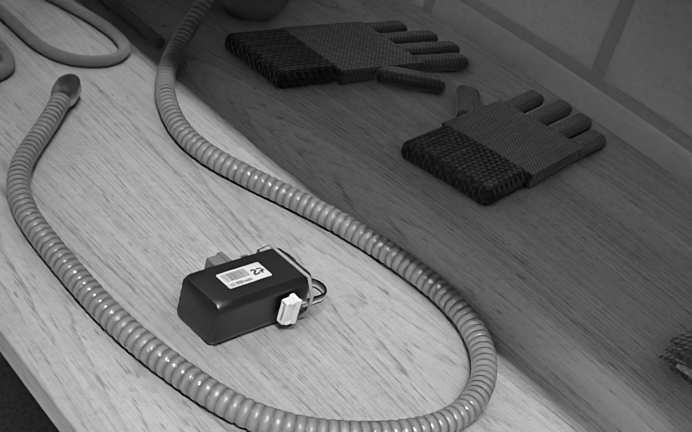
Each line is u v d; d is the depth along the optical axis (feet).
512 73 3.279
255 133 2.500
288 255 1.968
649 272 2.505
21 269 1.874
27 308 1.797
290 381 1.840
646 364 2.190
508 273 2.314
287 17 3.144
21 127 2.252
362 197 2.397
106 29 2.705
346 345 1.960
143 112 2.442
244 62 2.788
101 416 1.650
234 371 1.820
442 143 2.607
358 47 2.976
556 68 3.300
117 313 1.775
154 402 1.707
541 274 2.351
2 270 1.857
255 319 1.886
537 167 2.670
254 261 1.918
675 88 3.007
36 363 1.699
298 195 2.236
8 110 2.296
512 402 1.964
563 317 2.239
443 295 2.104
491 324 2.143
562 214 2.607
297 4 3.255
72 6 2.764
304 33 2.954
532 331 2.164
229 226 2.160
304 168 2.430
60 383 1.680
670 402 2.107
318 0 3.333
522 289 2.279
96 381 1.707
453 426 1.805
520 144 2.752
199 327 1.847
